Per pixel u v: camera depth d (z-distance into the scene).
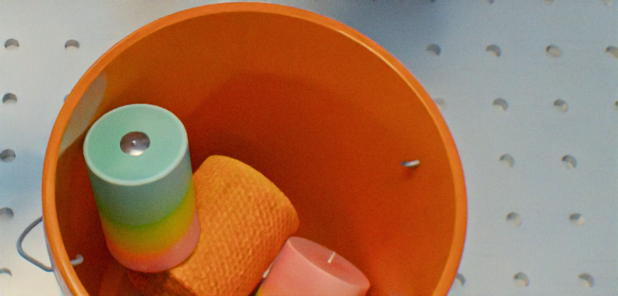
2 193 1.205
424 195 0.968
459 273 1.184
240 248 1.036
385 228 1.041
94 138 0.972
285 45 0.996
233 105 1.068
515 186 1.217
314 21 0.965
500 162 1.238
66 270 0.889
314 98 1.034
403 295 0.977
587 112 1.247
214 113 1.077
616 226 1.203
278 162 1.122
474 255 1.190
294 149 1.097
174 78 1.022
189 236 1.007
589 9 1.289
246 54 1.011
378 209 1.047
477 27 1.279
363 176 1.052
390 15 1.282
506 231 1.200
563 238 1.198
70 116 0.933
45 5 1.279
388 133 0.996
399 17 1.282
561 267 1.188
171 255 1.006
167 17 0.964
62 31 1.269
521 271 1.185
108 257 1.163
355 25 1.277
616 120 1.244
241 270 1.037
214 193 1.051
